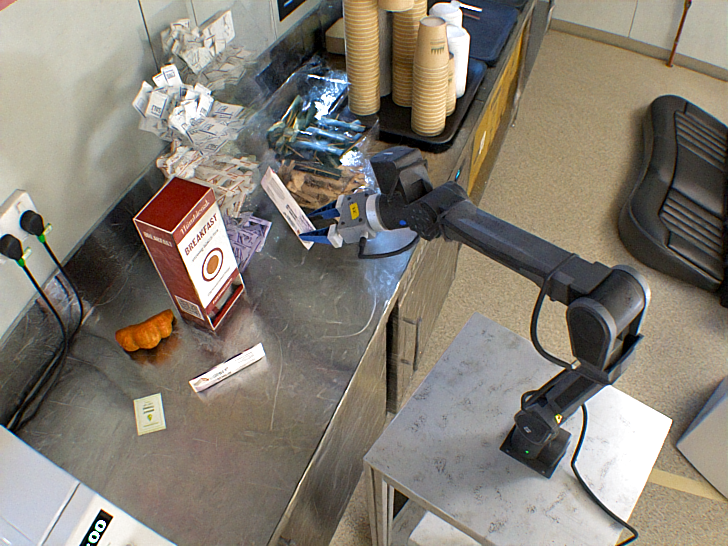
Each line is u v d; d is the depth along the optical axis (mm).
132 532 664
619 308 552
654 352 2032
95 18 893
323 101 1562
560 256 617
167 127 935
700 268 2152
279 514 859
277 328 1087
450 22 1473
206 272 997
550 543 795
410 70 1437
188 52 1017
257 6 1370
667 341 2060
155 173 1200
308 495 1086
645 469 859
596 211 2514
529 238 653
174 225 875
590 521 812
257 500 874
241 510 863
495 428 926
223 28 1230
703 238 2262
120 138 1074
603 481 853
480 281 2276
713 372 1957
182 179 944
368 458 900
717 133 2772
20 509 552
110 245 1127
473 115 1506
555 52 3446
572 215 2500
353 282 1153
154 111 916
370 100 1476
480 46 1748
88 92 947
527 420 781
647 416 921
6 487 568
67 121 922
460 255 2365
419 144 1428
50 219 956
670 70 3359
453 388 977
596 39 3555
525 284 2260
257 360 1043
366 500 1732
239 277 1122
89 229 1066
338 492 1364
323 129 1181
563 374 648
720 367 1969
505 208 2534
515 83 2718
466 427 929
